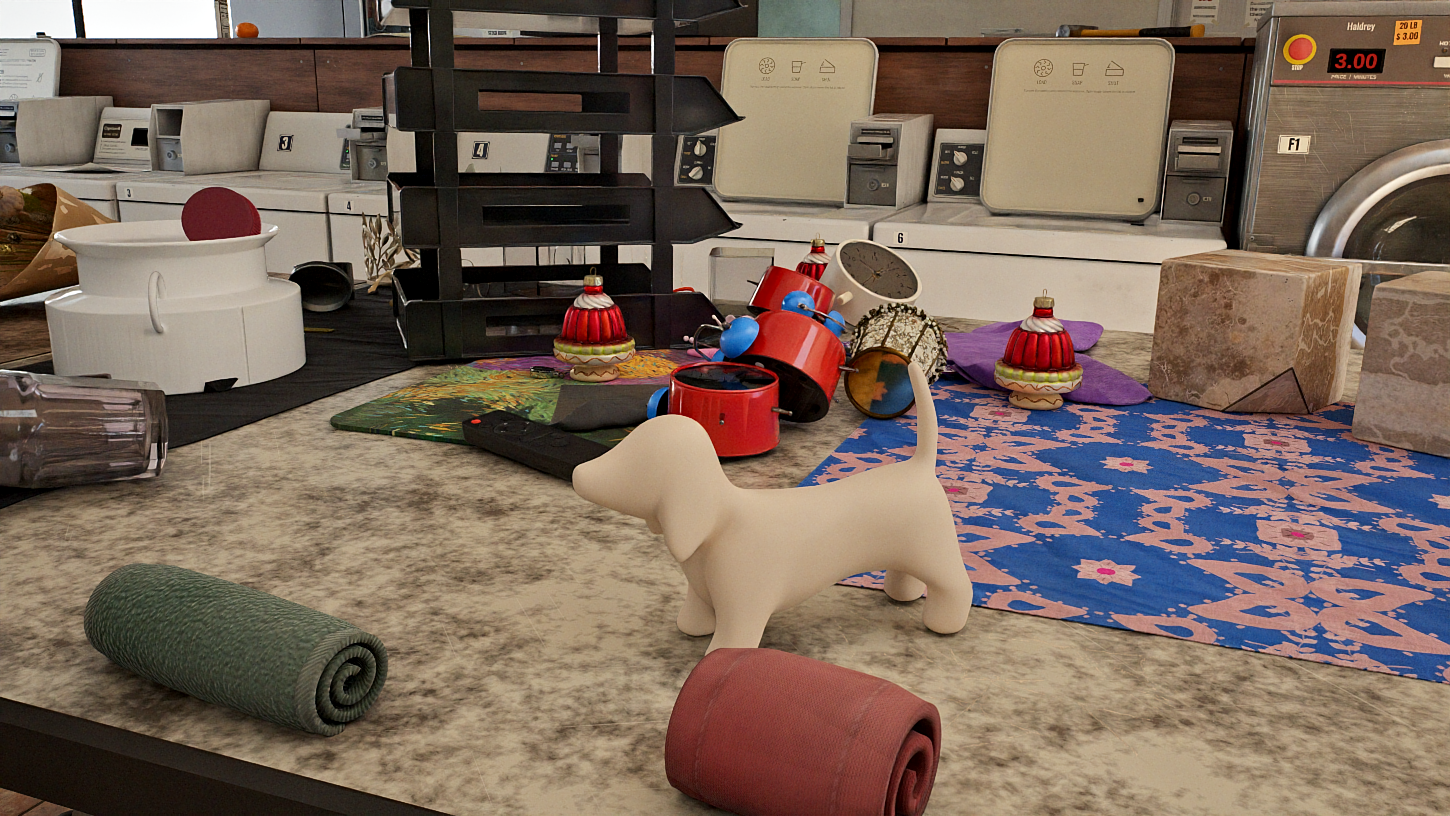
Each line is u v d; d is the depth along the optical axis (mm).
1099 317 2321
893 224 2425
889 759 408
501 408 999
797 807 417
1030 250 2336
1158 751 499
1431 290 902
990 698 541
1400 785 477
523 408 1000
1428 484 851
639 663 569
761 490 577
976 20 6909
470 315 1170
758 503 562
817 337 931
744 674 446
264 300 1074
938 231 2391
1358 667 574
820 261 1410
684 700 449
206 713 517
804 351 920
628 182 1427
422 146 1343
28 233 1449
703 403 863
